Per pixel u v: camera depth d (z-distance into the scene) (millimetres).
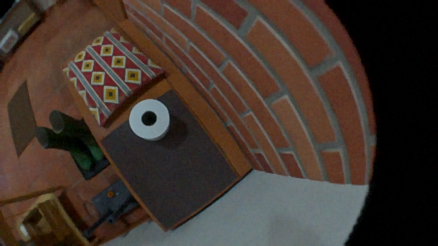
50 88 1034
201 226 444
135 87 505
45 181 953
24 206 918
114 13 779
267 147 374
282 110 246
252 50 223
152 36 562
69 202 940
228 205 458
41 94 1030
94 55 500
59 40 1094
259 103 303
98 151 921
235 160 517
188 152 519
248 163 516
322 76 122
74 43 1080
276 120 283
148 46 565
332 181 172
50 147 656
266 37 172
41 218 774
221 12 209
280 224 223
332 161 162
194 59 427
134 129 428
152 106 435
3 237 201
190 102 539
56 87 1035
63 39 1093
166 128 429
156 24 455
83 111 537
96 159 945
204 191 505
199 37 325
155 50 562
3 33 664
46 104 1020
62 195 945
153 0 338
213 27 258
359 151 87
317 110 162
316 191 204
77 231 773
